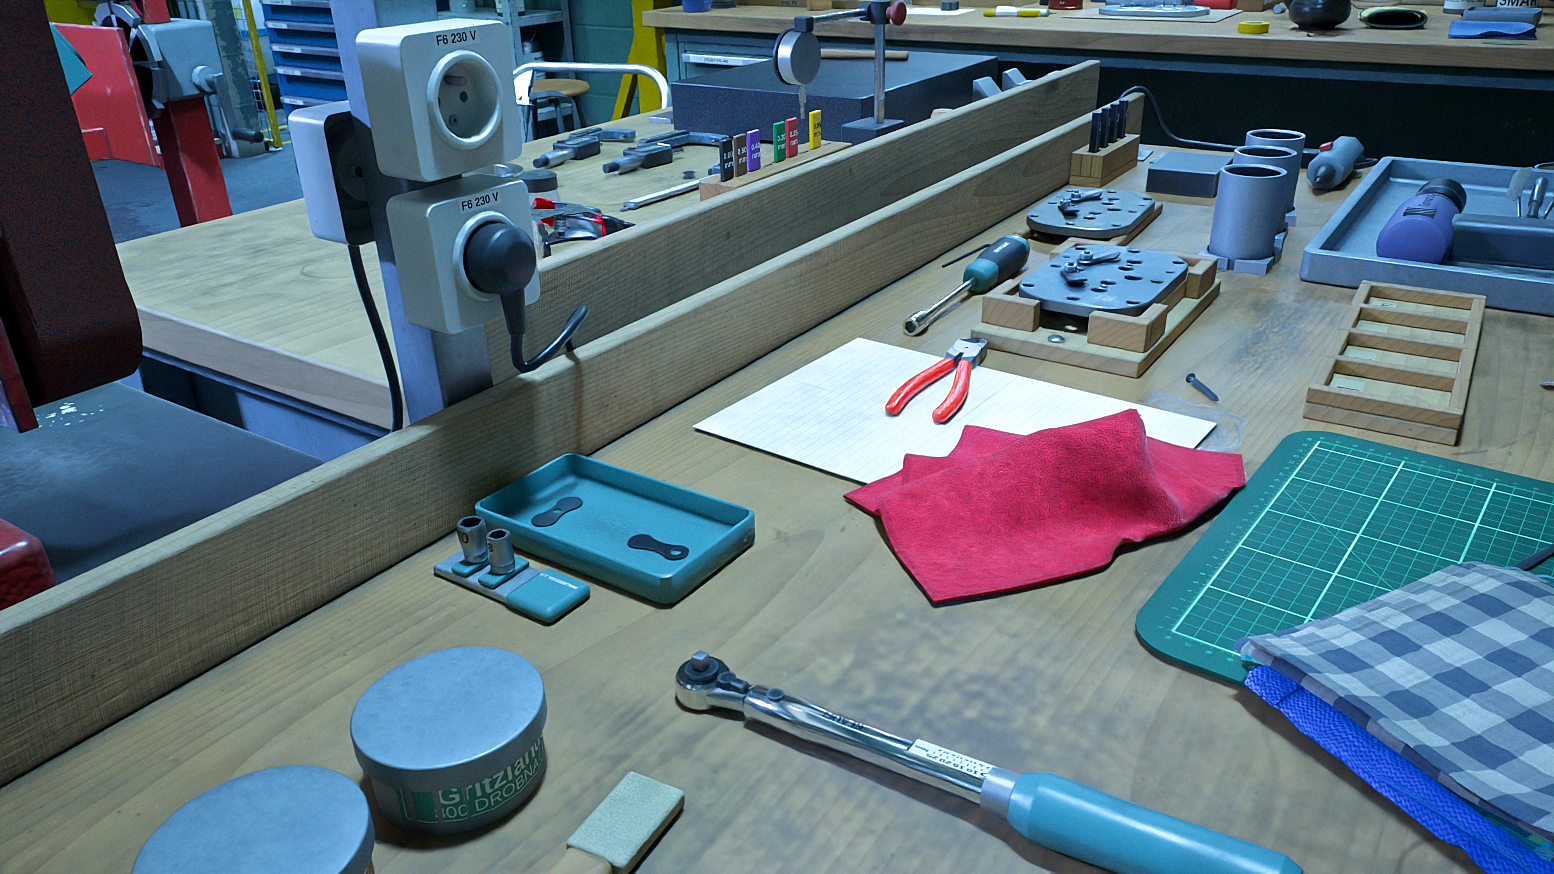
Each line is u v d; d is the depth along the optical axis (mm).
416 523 650
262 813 420
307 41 4456
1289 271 1080
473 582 616
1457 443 749
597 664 557
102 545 673
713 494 711
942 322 979
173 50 2537
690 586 608
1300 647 506
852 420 796
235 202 5015
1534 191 1164
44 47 562
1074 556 624
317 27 4343
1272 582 598
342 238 644
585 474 723
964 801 468
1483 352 888
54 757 507
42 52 562
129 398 872
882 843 449
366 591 621
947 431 776
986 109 1323
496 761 450
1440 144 2860
